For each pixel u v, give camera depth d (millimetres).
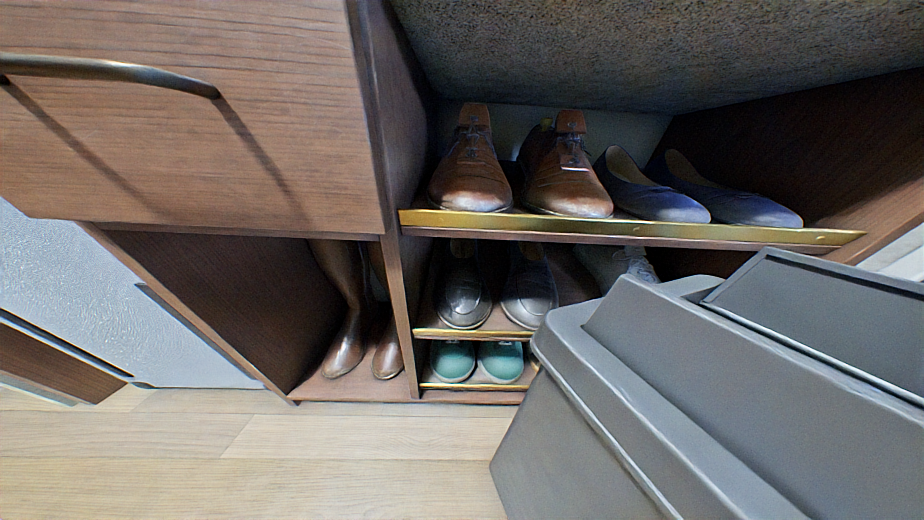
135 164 155
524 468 254
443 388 465
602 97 346
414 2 154
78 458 407
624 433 103
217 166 156
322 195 169
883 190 214
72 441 429
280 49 118
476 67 259
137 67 100
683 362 97
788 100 282
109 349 401
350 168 157
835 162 243
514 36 189
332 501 374
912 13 138
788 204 276
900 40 165
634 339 116
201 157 152
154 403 498
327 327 601
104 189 166
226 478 393
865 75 223
